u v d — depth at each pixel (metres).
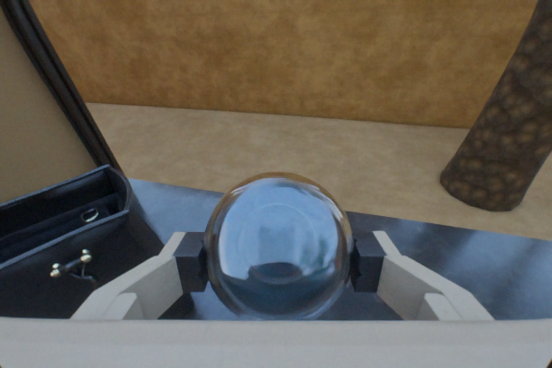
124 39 3.136
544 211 1.729
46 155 0.591
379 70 2.589
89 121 0.647
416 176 2.103
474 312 0.061
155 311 0.081
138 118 3.373
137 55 3.231
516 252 0.514
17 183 0.542
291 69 2.827
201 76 3.181
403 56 2.451
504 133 1.510
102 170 0.374
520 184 1.620
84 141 0.666
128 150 2.690
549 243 0.527
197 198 0.697
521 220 1.676
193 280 0.089
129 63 3.340
